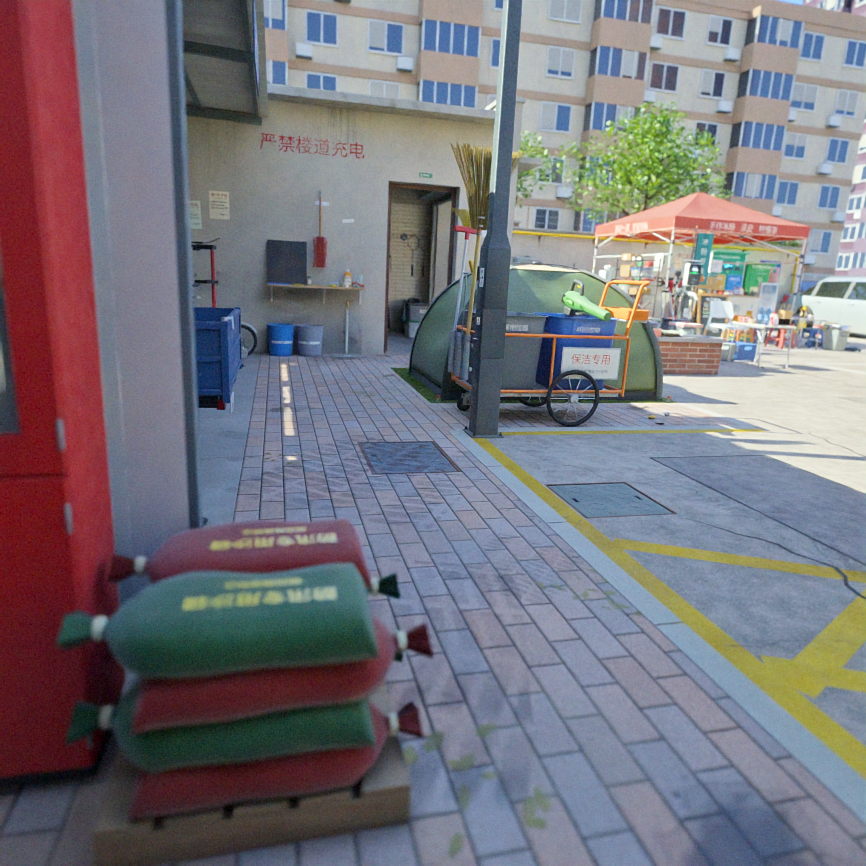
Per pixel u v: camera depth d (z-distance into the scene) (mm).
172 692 972
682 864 1091
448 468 3285
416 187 7539
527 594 2004
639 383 5470
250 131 6825
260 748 1022
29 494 1031
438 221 10469
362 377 6001
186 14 4223
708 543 2479
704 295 10854
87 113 1189
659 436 4221
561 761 1312
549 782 1255
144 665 949
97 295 1268
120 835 1010
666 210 12906
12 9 873
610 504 2870
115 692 1330
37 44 930
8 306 958
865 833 1173
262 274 7208
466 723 1410
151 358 1322
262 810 1062
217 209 6932
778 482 3322
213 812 1044
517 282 5331
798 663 1702
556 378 4265
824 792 1265
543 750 1340
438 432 4029
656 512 2797
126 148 1220
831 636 1845
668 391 6078
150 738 991
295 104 6866
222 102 6424
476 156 3935
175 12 1185
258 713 1017
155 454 1372
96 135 1201
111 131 1207
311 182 7095
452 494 2892
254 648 979
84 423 1137
